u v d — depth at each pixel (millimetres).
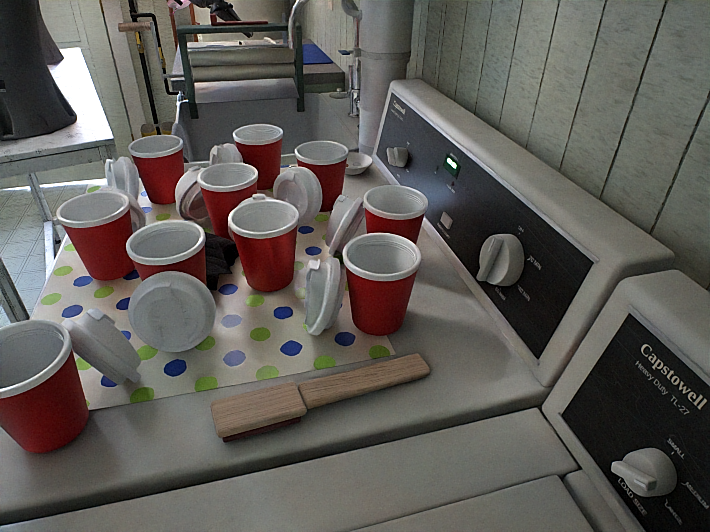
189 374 531
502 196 608
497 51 783
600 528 403
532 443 469
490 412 518
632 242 465
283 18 1873
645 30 504
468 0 849
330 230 679
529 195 562
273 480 431
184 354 555
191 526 395
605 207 526
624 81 542
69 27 2496
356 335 590
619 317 416
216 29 1452
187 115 1595
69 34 2514
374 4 926
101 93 2719
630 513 393
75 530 387
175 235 609
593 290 468
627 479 362
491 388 527
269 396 481
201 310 529
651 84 507
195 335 542
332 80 1748
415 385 528
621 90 548
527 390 525
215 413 457
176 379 525
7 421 400
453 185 721
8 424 403
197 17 2320
